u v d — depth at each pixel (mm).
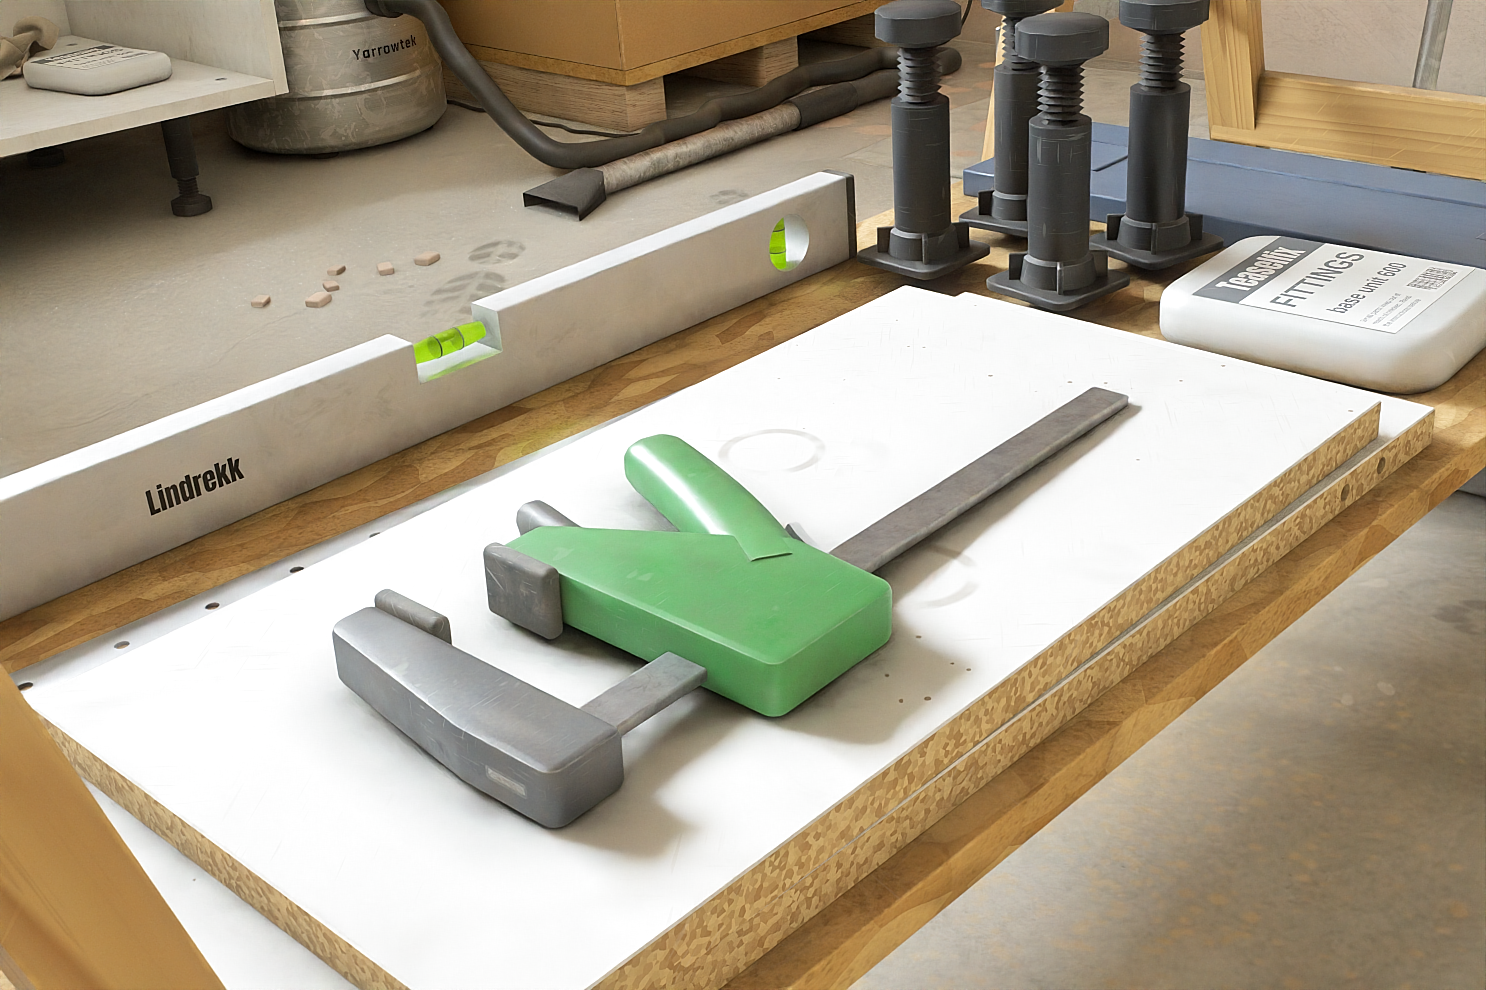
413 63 2284
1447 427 795
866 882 540
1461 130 1345
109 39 2290
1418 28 2146
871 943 526
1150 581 630
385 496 808
